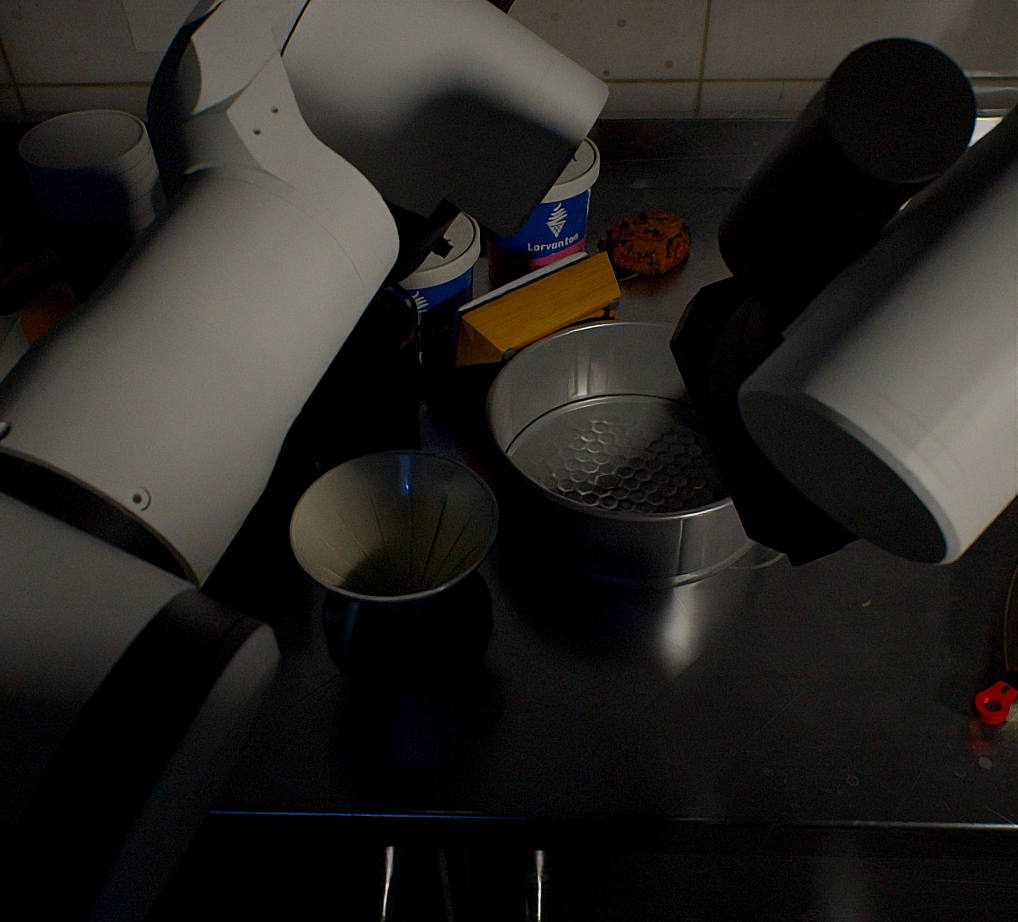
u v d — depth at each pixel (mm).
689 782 591
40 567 220
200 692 212
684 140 978
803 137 261
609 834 588
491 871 671
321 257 314
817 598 677
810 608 671
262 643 233
